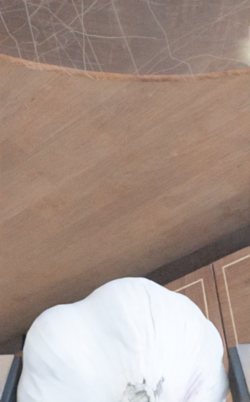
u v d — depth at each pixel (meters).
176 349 0.126
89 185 1.512
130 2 0.259
